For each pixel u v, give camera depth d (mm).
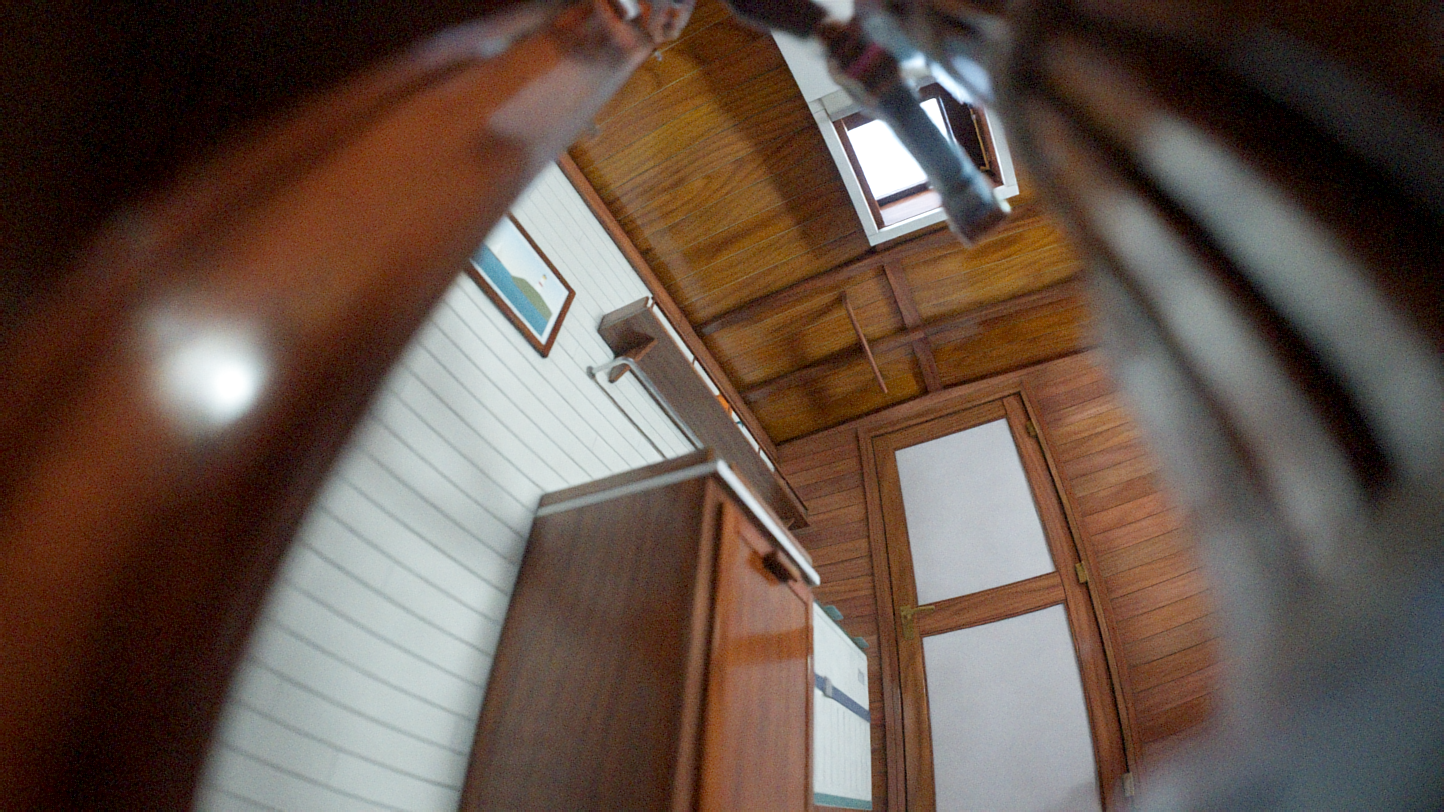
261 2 154
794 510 2280
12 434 71
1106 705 1290
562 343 1500
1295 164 78
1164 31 145
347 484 807
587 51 663
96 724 86
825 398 2619
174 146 141
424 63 257
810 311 2277
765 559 1079
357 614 741
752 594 988
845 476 2491
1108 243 180
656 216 1999
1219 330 118
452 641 891
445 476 1012
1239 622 113
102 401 130
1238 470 121
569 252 1663
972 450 2236
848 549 2226
